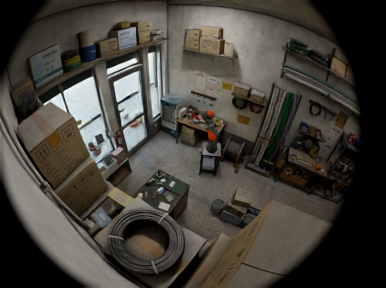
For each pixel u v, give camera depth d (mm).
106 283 173
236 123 3966
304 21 1811
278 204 230
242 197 2508
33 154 422
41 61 1412
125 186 3493
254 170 3765
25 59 1305
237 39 2884
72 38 1848
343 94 1822
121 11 2340
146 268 329
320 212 2517
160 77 4303
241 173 3784
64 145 559
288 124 3005
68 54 1705
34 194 270
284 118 2991
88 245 382
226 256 285
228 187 3496
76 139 611
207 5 2747
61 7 1179
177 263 388
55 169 532
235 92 3322
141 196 2422
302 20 1810
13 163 233
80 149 644
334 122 2355
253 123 3691
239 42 2898
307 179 2873
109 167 3087
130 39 2561
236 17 2615
